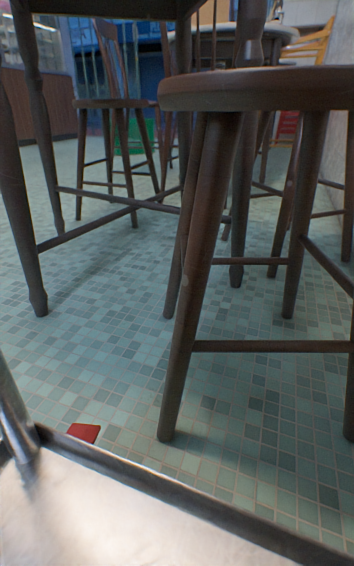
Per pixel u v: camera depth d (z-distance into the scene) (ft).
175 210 2.478
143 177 6.463
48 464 0.769
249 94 0.703
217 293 2.438
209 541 0.630
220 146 0.855
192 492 0.654
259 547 0.621
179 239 1.691
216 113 0.832
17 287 2.547
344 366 1.746
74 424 1.145
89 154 9.686
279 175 6.523
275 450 1.325
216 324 2.092
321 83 0.647
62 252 3.154
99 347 1.902
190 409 1.508
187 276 1.032
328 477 1.227
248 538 0.632
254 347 1.163
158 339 1.963
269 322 2.107
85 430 1.114
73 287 2.539
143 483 0.718
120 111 3.260
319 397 1.563
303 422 1.440
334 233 3.554
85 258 3.024
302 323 2.094
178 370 1.180
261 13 1.583
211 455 1.308
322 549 0.572
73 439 0.756
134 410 1.505
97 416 1.478
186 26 2.709
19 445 0.732
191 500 0.676
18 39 2.500
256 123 1.864
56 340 1.963
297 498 1.162
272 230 3.657
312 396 1.569
